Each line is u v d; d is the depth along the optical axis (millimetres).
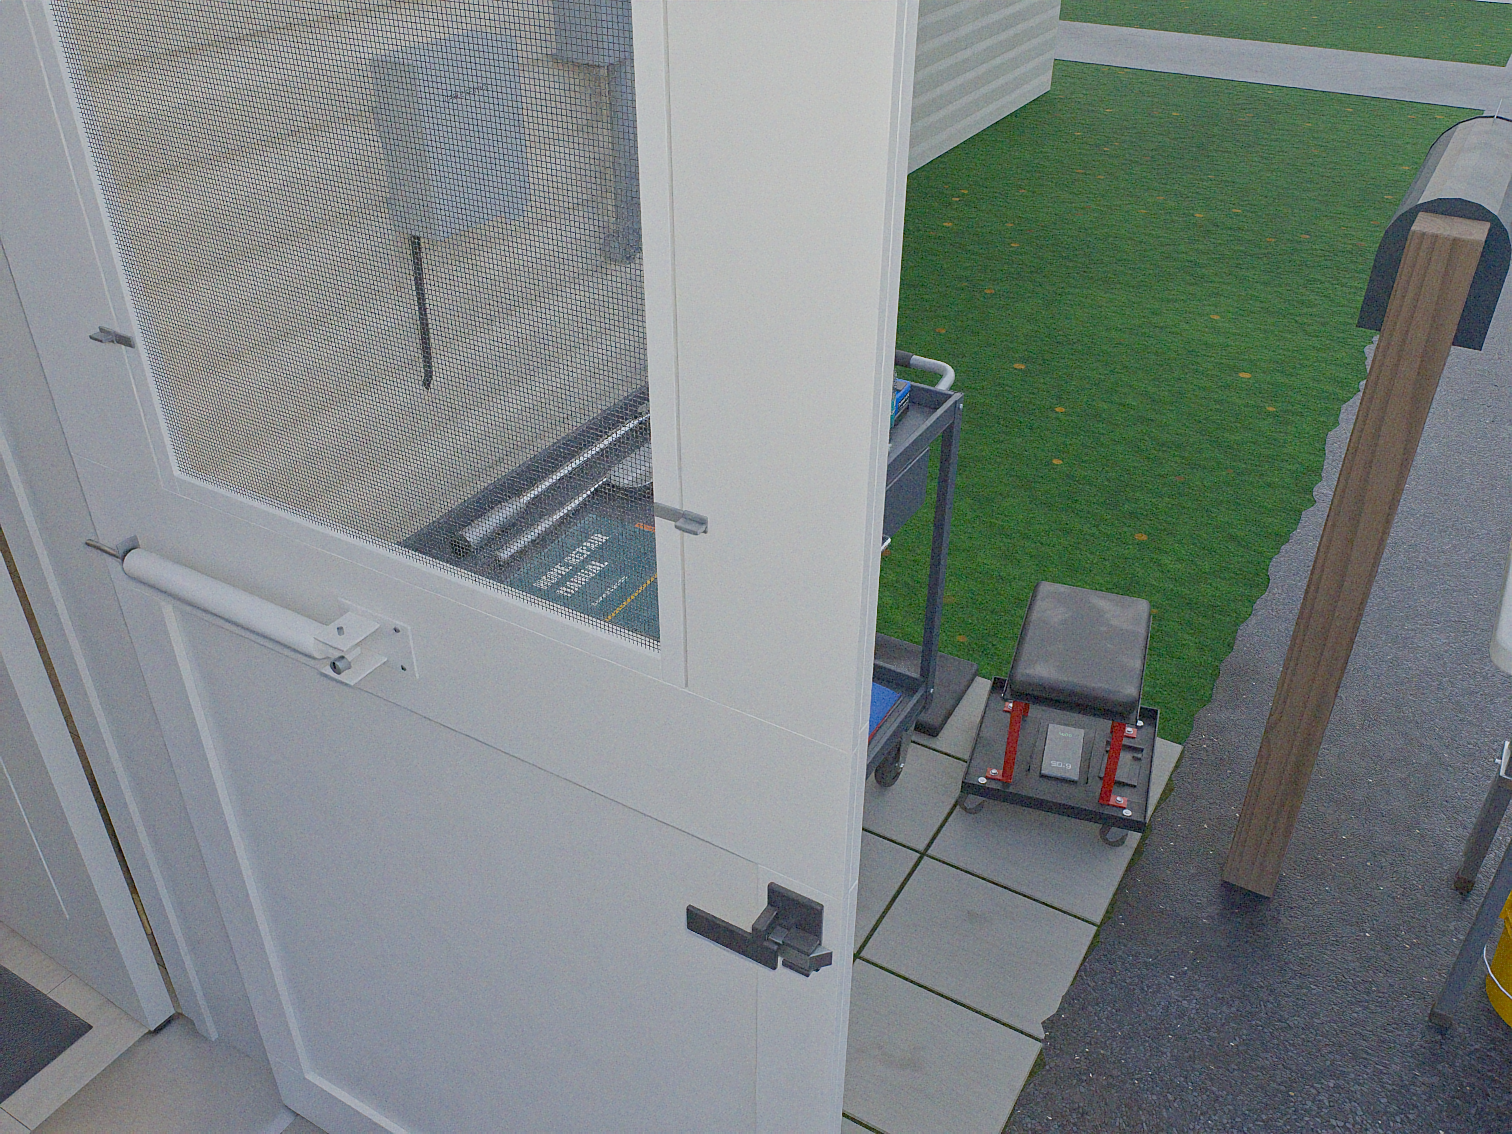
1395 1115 1968
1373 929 2271
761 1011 1178
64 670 1700
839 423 817
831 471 839
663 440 903
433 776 1302
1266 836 2272
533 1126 1573
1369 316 1860
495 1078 1564
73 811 1818
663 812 1110
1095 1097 1993
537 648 1092
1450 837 2458
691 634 983
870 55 691
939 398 2175
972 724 2734
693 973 1228
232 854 1620
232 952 1869
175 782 1688
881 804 2531
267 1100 1976
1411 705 2787
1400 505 3497
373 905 1511
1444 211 1747
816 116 724
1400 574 3214
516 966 1402
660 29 749
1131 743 2561
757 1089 1245
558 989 1378
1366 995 2153
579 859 1236
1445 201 1740
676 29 744
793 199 757
